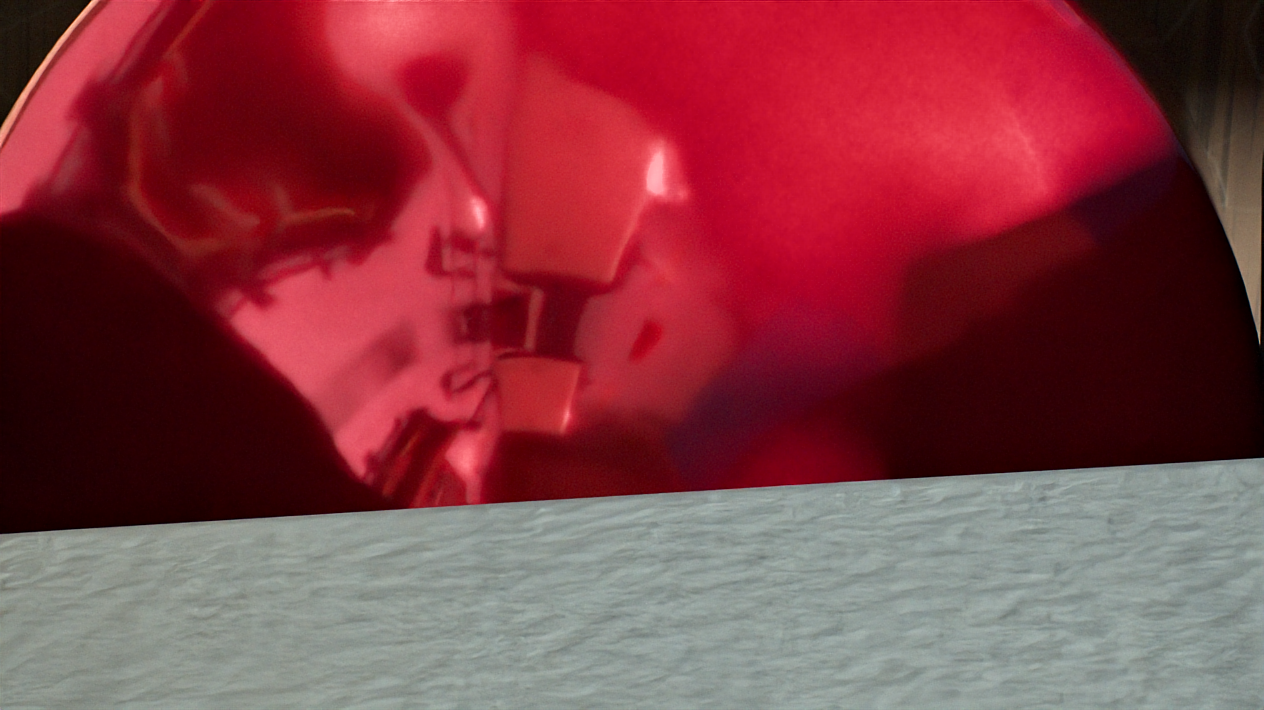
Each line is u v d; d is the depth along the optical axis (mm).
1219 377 121
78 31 125
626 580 51
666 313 114
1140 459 120
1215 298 121
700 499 54
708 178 116
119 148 122
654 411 112
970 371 118
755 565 51
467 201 116
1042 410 119
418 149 118
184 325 121
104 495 123
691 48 117
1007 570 50
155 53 122
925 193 118
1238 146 183
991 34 119
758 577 51
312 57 120
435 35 119
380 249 117
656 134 117
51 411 124
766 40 118
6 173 125
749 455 113
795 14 118
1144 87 121
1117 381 119
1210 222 121
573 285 114
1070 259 119
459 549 53
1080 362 119
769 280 116
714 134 117
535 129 117
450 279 115
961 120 118
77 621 51
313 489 114
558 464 110
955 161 118
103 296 123
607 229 115
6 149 126
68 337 124
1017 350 118
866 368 116
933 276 117
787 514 53
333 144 119
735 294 115
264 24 121
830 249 117
